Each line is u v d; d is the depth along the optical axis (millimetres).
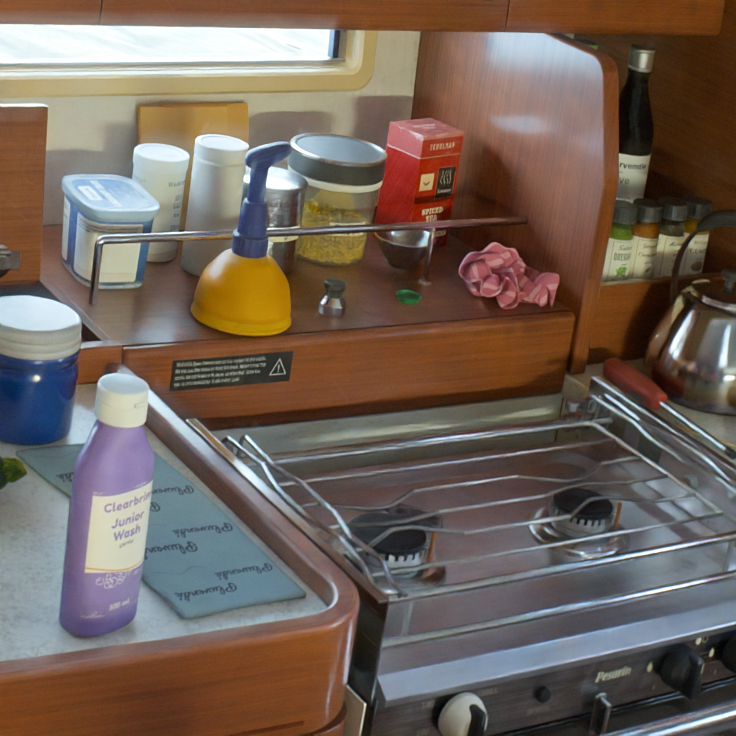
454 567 1937
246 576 1652
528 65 2439
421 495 2091
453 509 1948
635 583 1951
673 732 1752
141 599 1596
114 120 2416
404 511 2046
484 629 1759
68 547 1513
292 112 2561
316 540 1772
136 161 2300
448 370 2260
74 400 1880
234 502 1778
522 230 2444
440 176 2488
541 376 2337
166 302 2188
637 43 2671
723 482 2019
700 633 1877
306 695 1564
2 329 1826
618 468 2207
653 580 1962
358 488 2085
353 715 1638
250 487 1787
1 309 1866
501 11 2333
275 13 2176
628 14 2436
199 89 2461
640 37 2665
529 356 2319
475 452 2200
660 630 1858
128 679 1470
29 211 2171
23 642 1500
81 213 2195
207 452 1847
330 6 2210
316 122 2585
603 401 2194
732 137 2503
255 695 1537
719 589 1941
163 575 1632
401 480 2116
